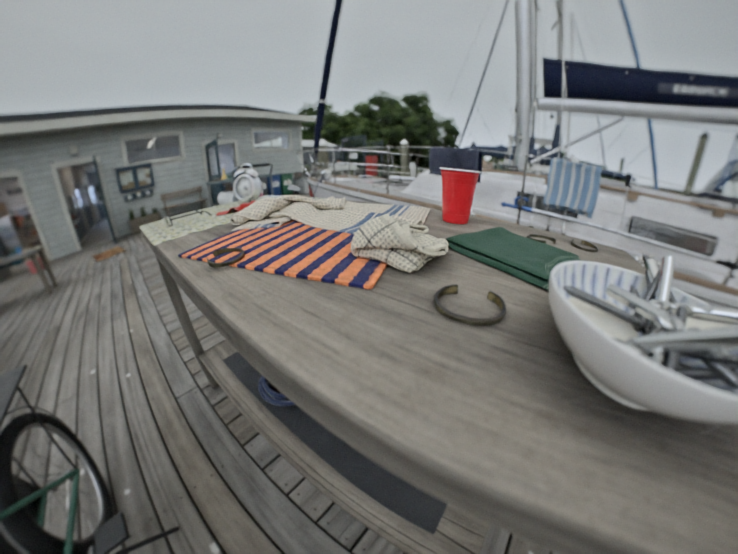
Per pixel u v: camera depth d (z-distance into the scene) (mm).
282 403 715
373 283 252
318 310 215
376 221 302
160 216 5264
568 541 54
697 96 1110
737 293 653
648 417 82
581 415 98
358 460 589
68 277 2379
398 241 267
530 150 6603
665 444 66
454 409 119
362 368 152
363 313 210
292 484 682
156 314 1640
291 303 226
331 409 127
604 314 129
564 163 1321
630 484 58
